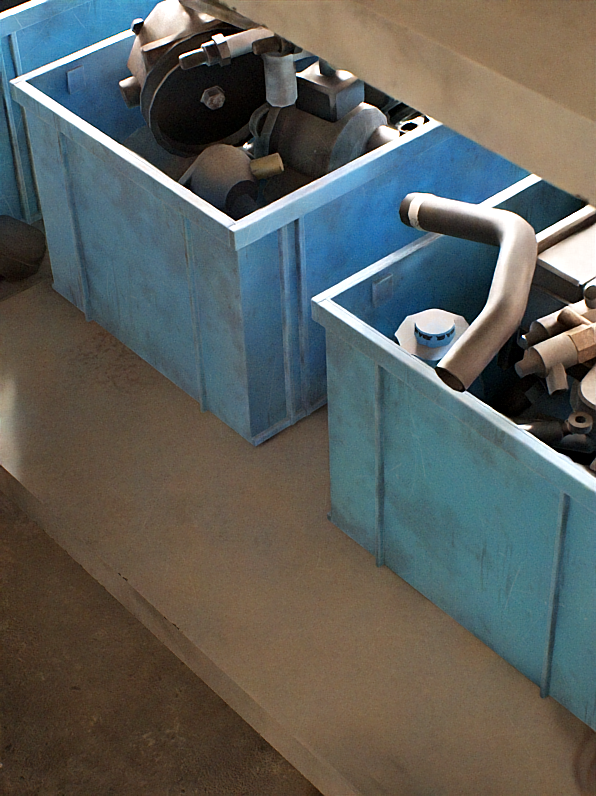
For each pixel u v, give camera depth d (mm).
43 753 1308
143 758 1301
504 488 1098
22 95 1404
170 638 1266
